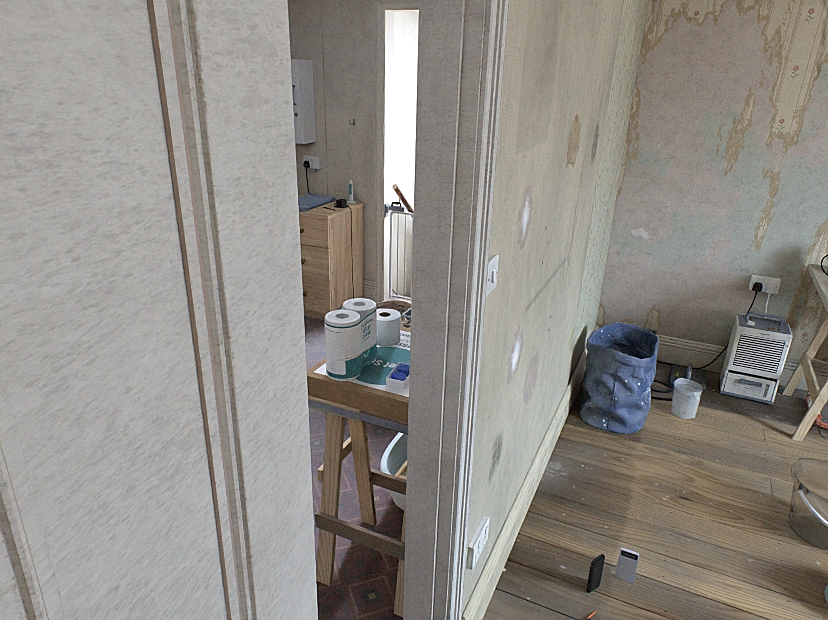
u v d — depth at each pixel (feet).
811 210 11.081
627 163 12.106
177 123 1.277
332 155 14.910
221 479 1.638
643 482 9.306
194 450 1.525
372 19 13.312
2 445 0.984
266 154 1.584
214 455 1.591
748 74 10.782
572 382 11.014
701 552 8.010
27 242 0.995
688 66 11.116
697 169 11.621
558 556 7.858
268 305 1.701
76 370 1.128
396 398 5.927
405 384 6.107
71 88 1.037
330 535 7.139
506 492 7.324
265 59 1.520
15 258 0.978
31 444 1.057
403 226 16.879
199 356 1.470
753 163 11.206
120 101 1.142
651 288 12.745
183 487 1.503
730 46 10.754
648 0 10.924
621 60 9.318
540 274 6.765
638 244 12.550
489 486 6.374
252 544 1.810
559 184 6.790
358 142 14.484
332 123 14.607
